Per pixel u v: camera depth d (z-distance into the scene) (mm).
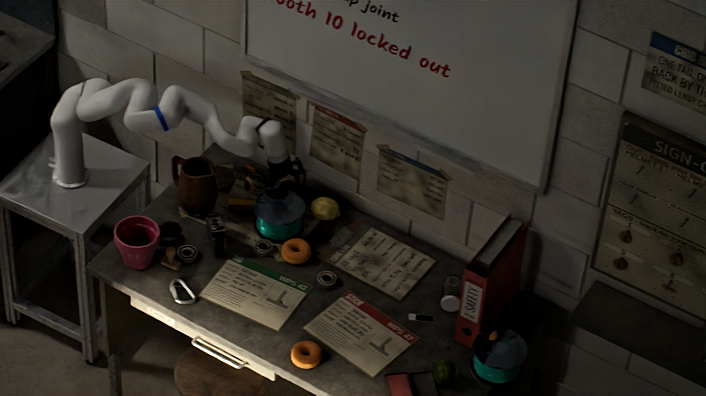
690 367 5308
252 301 5652
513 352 5440
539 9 5015
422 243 5866
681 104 4941
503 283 5527
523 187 5487
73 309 6609
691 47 4807
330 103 5686
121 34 6124
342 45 5541
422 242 5870
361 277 5742
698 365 5315
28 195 6061
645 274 5369
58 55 6391
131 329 6123
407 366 5497
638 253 5334
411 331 5597
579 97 5144
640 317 5442
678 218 5161
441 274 5773
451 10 5203
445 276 5767
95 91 5873
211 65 5959
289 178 5992
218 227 5737
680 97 4928
